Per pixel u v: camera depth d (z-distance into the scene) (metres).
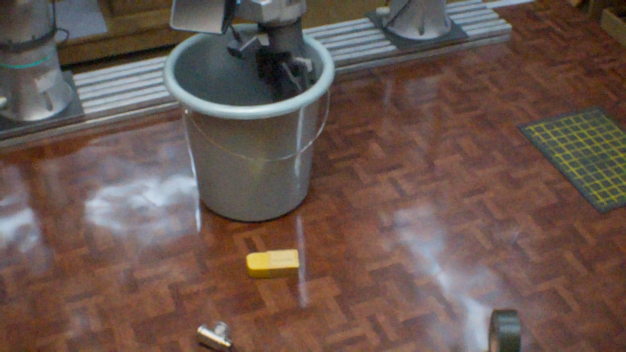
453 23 2.054
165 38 3.422
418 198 1.618
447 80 1.940
